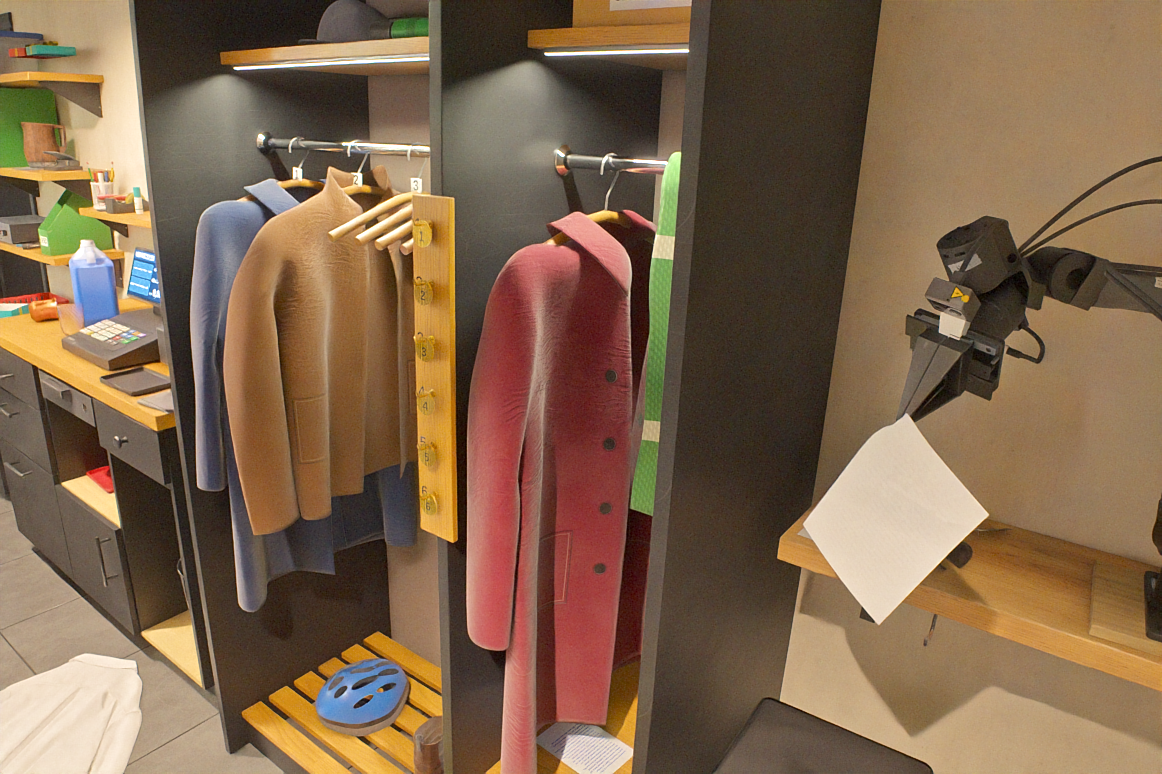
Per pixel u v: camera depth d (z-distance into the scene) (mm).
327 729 2017
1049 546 1219
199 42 1592
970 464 1309
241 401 1487
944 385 832
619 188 1437
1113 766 1269
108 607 2445
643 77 1421
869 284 1343
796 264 1148
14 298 3494
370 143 1545
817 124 1099
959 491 759
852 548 882
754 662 1429
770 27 911
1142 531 1170
